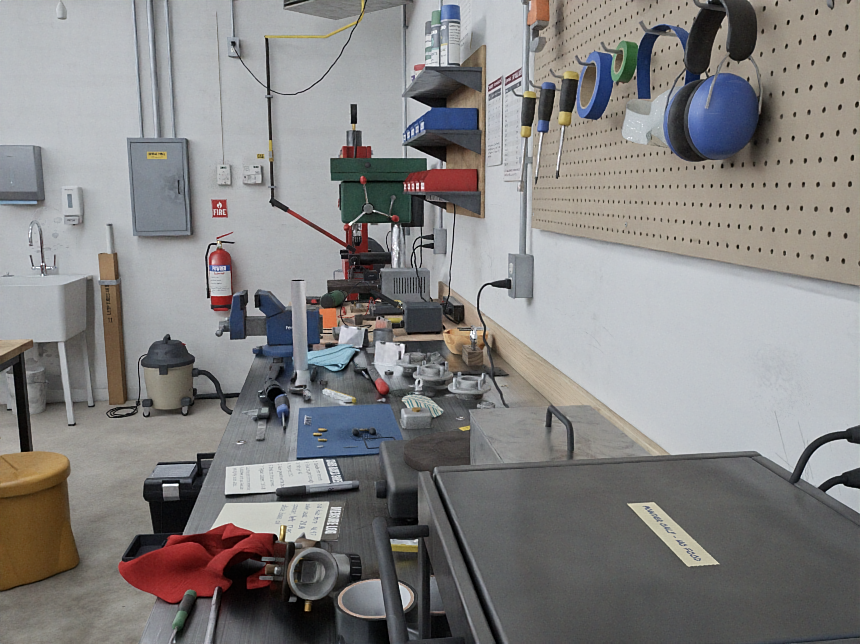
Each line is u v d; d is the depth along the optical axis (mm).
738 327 1027
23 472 2764
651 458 712
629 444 896
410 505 1150
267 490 1290
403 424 1632
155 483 3107
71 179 4988
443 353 2380
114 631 2491
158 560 996
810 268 833
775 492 631
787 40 863
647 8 1228
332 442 1531
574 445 893
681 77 1118
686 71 1006
